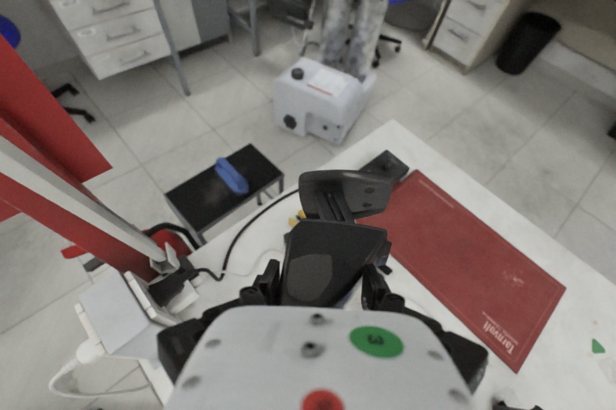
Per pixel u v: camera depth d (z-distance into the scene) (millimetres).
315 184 247
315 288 188
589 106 2233
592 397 469
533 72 2402
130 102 1795
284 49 2234
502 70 2359
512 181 1762
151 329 347
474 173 1765
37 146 251
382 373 91
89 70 1906
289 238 204
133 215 1412
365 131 1861
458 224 611
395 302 155
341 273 197
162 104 1811
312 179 236
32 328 1130
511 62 2279
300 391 82
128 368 1094
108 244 374
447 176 681
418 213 615
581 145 1991
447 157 1812
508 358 484
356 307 507
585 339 516
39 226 1340
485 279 553
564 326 525
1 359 1071
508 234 614
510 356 486
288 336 108
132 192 1476
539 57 2399
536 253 597
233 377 88
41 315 1156
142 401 1047
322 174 235
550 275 570
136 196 1467
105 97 1796
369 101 2016
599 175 1859
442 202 636
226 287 503
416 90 2129
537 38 2082
